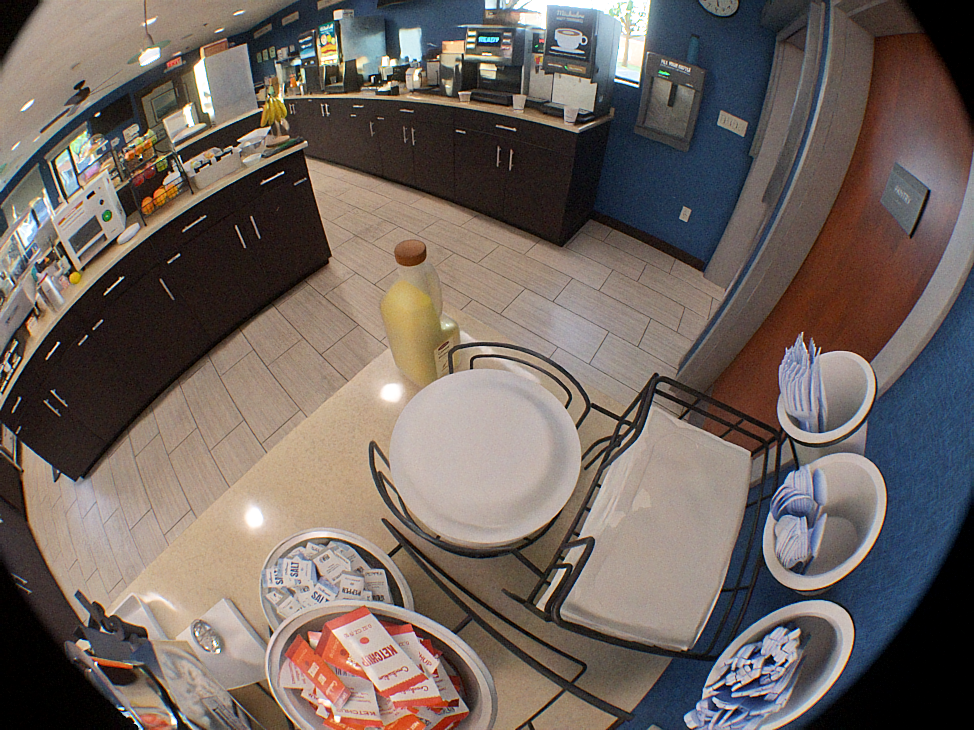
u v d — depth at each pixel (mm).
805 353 190
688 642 118
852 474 108
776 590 169
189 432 1345
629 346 1814
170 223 1160
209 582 285
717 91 1438
